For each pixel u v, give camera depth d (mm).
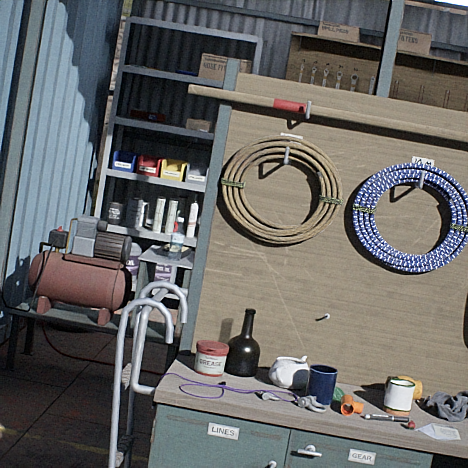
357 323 4244
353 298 4235
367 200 4147
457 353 4224
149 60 8926
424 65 8658
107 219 8687
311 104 4168
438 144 4143
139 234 8599
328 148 4180
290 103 4121
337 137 4173
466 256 4180
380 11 8740
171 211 8647
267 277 4254
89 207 8970
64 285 6691
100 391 6611
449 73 8648
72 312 6890
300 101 4170
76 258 6701
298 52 8732
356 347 4255
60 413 6132
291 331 4270
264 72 8870
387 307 4228
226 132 4189
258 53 8372
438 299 4207
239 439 3863
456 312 4207
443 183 4107
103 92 8735
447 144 4140
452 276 4193
